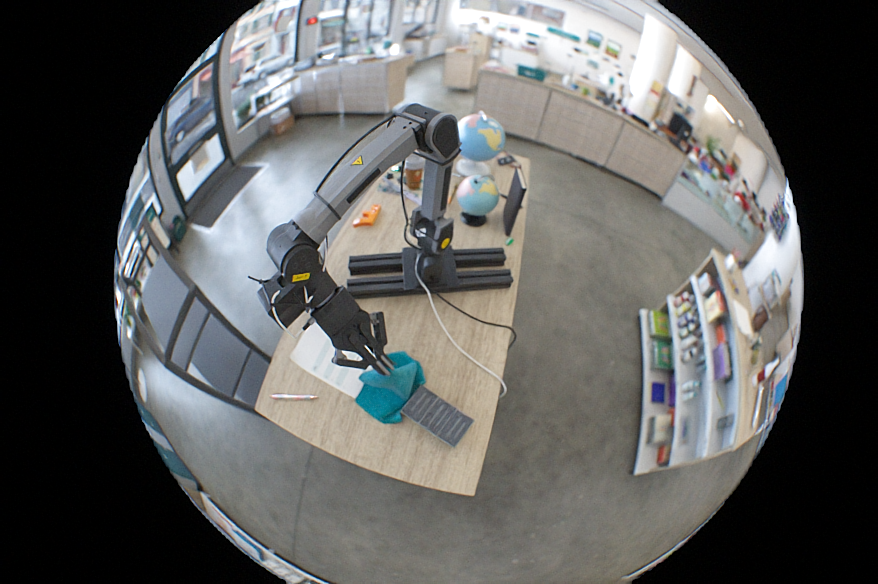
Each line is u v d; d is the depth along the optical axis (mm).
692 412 1092
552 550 910
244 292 1643
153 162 796
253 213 2095
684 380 1225
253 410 1009
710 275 1305
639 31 4042
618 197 2901
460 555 905
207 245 1818
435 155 446
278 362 575
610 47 5881
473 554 914
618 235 2472
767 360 1778
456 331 694
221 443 973
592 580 589
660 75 3104
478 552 925
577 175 2991
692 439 978
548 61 7599
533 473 1262
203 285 1589
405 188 973
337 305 390
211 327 1011
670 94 3476
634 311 1973
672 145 2388
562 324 1835
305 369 581
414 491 1150
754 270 1854
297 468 1083
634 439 1373
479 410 590
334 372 592
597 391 1578
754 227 2435
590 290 2030
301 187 2336
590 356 1718
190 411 982
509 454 1327
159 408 759
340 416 536
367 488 1115
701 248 2767
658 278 2235
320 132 3030
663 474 1166
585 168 3149
